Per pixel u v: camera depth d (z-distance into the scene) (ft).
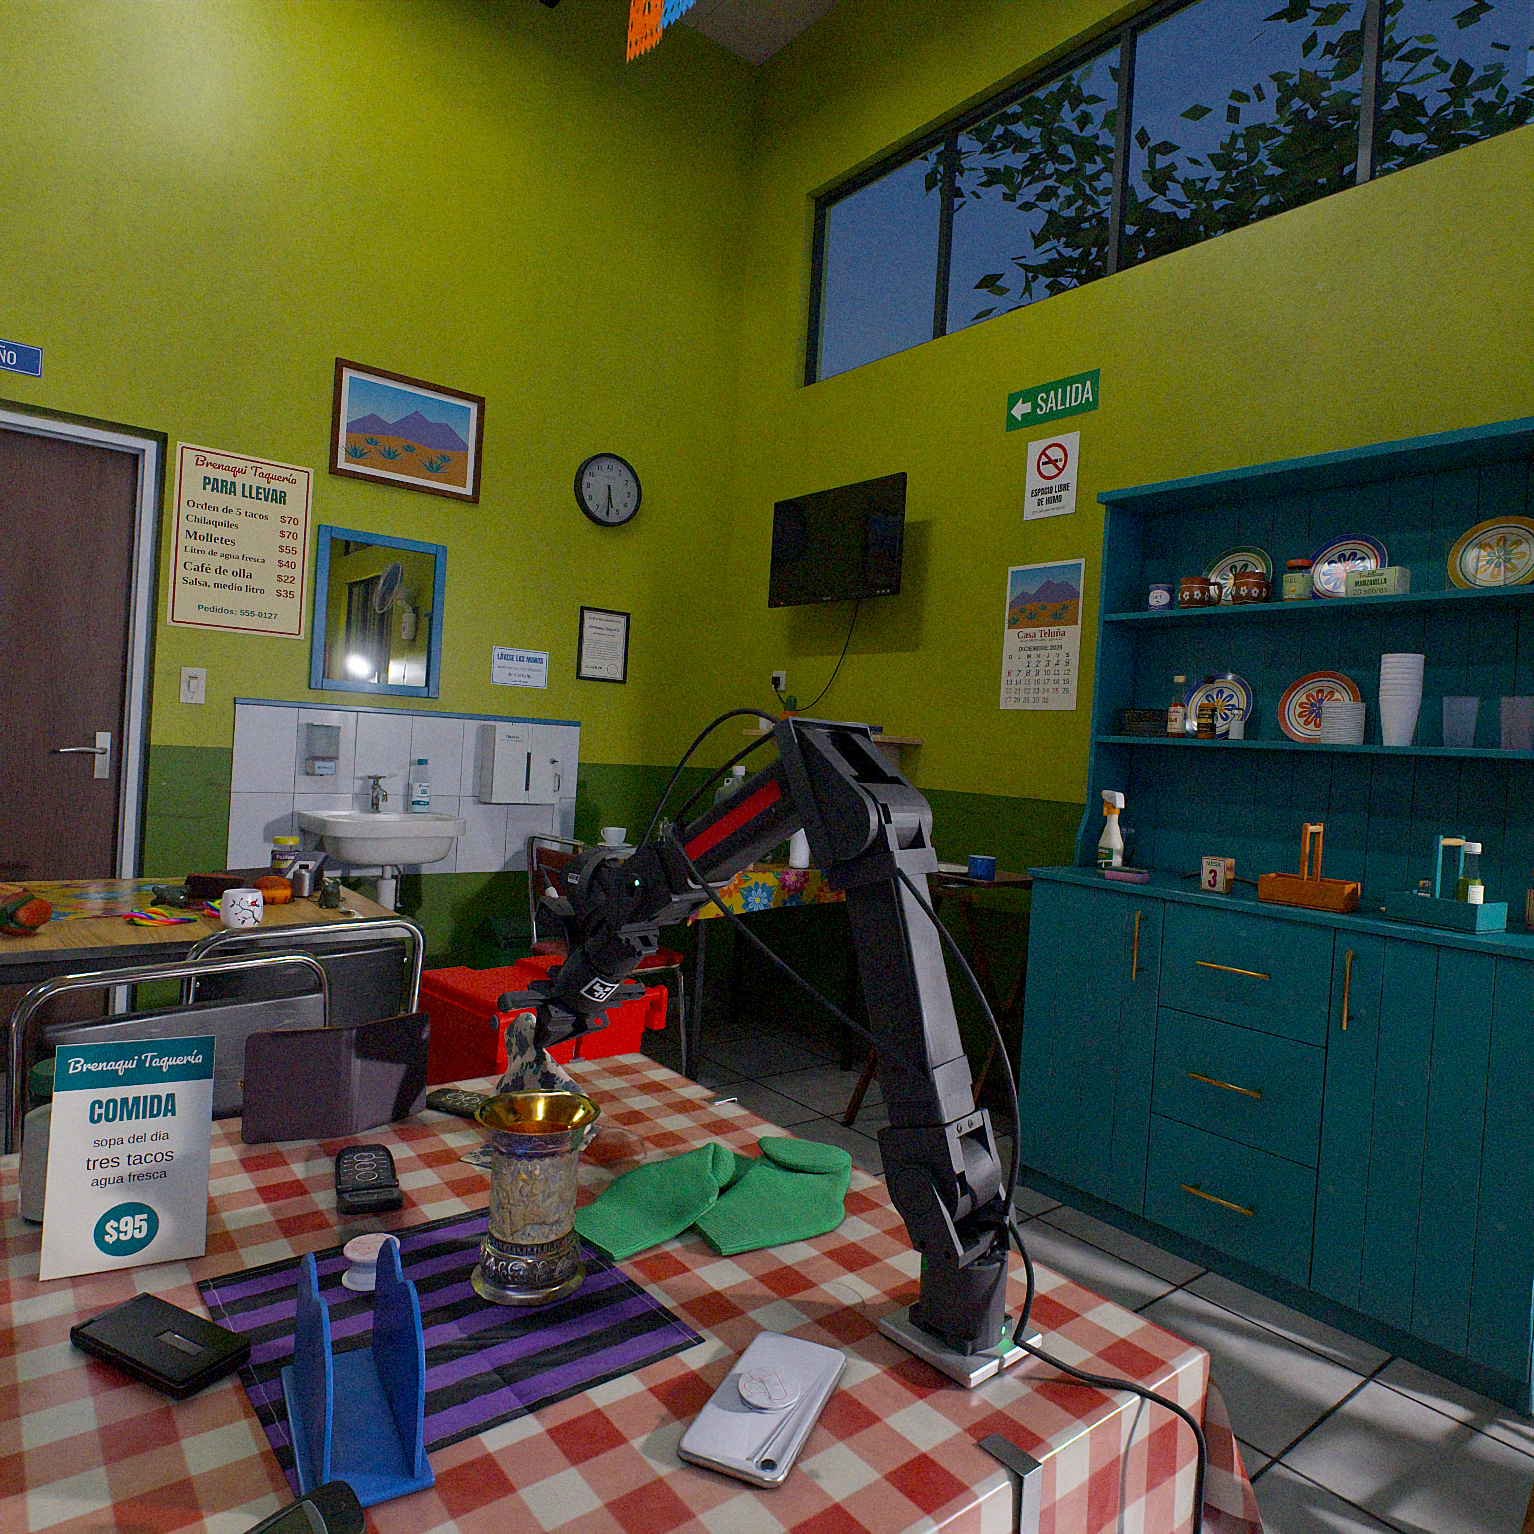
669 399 14.528
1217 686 9.162
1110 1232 8.295
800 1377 2.158
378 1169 3.024
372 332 11.914
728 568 15.277
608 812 14.220
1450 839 6.865
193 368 10.778
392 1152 3.221
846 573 12.368
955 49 12.090
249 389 11.126
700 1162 3.078
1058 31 10.920
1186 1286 7.492
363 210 11.782
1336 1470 5.571
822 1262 2.699
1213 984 7.711
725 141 14.920
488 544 12.936
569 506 13.623
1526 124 7.682
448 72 12.321
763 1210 2.928
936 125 12.461
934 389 12.135
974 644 11.495
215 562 10.990
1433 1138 6.522
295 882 7.652
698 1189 2.961
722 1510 1.799
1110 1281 7.501
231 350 10.996
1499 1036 6.266
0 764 10.120
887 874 2.406
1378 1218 6.752
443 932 12.803
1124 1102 8.251
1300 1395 6.238
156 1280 2.410
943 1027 2.428
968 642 11.565
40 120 9.845
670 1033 13.181
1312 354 8.696
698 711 15.105
